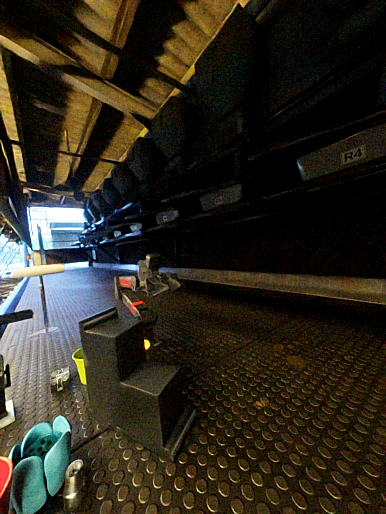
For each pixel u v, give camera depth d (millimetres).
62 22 1121
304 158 971
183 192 1321
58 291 2285
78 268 6397
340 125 667
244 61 1340
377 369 560
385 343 683
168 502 310
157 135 2143
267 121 1039
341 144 859
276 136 1471
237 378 557
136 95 2388
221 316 1047
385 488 314
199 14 1641
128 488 332
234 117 1476
